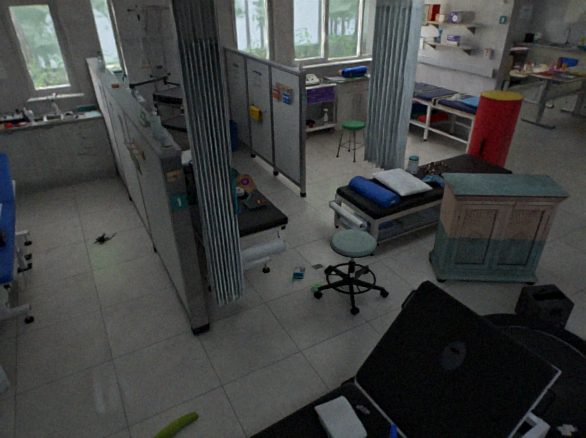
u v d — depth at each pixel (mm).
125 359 2992
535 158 6095
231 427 2533
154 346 3093
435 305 2058
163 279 3773
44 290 3661
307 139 6909
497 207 3296
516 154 6236
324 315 3352
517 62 9955
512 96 4684
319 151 6437
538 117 7358
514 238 3445
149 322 3308
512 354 1766
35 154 5115
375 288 3491
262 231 3222
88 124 5259
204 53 2203
